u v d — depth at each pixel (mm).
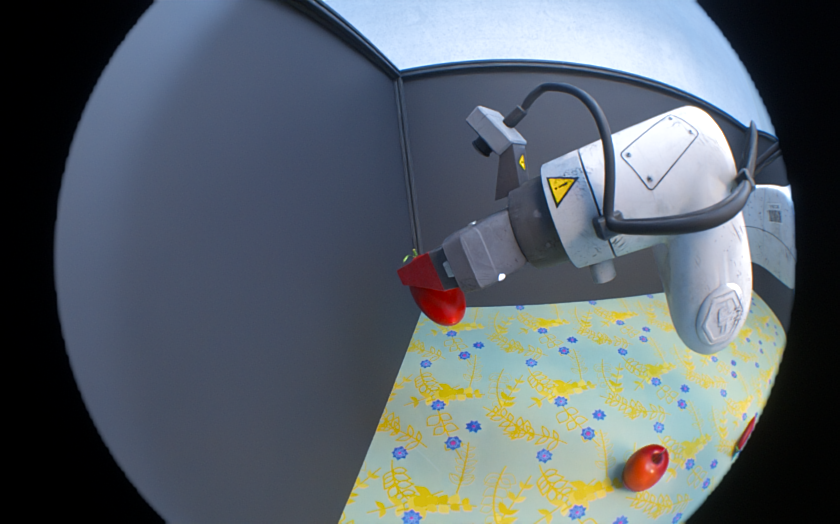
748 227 88
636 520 105
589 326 560
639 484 144
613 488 186
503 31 533
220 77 122
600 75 446
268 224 202
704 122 63
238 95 147
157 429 64
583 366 446
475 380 476
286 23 174
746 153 61
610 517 140
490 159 590
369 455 332
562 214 134
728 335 66
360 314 374
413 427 385
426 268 193
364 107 394
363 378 363
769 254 59
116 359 52
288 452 180
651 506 111
